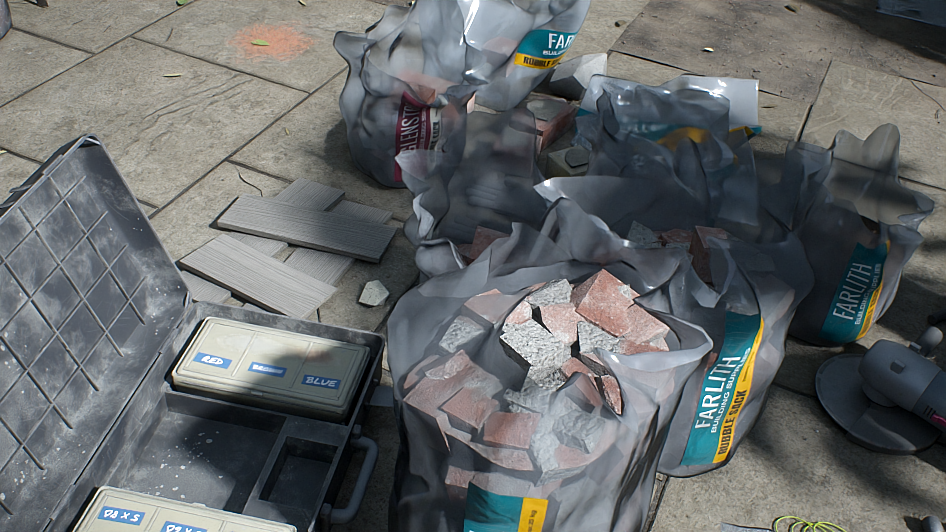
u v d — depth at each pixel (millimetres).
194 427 1605
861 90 2774
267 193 2149
